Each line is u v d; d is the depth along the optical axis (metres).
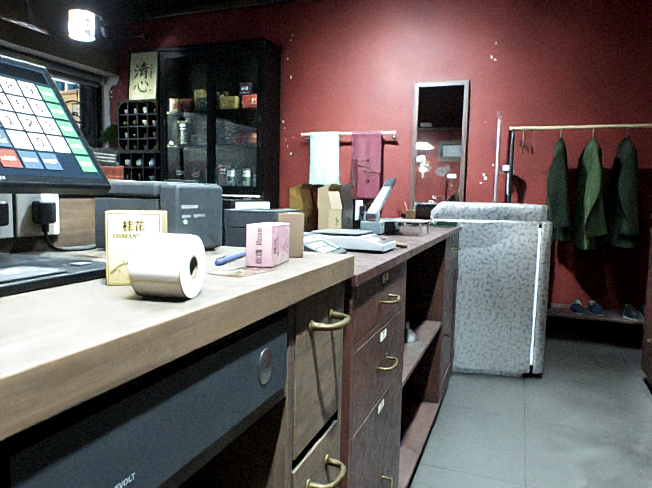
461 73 4.038
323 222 1.867
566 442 2.126
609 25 3.648
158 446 0.453
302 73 4.521
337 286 0.895
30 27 4.280
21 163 0.639
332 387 0.901
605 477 1.865
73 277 0.591
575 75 3.752
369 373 1.128
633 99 3.633
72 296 0.524
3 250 0.839
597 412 2.432
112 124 5.200
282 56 4.576
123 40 5.189
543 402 2.537
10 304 0.482
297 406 0.756
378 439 1.242
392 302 1.174
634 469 1.925
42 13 4.391
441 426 2.248
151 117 5.066
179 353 0.459
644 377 2.927
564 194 3.318
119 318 0.439
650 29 3.562
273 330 0.657
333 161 4.379
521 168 3.937
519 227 2.784
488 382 2.794
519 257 2.798
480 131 4.023
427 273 2.246
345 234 1.395
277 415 0.731
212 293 0.555
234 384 0.571
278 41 4.578
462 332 2.893
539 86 3.844
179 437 0.481
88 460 0.377
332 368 0.895
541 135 3.867
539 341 2.823
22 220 0.858
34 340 0.371
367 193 4.288
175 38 4.964
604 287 3.799
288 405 0.730
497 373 2.909
